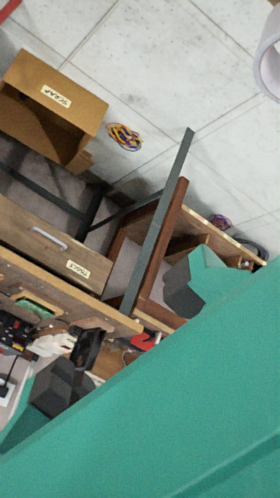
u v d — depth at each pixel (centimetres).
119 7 152.5
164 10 148.5
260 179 200.9
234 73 160.4
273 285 8.7
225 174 205.1
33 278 139.9
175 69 166.6
